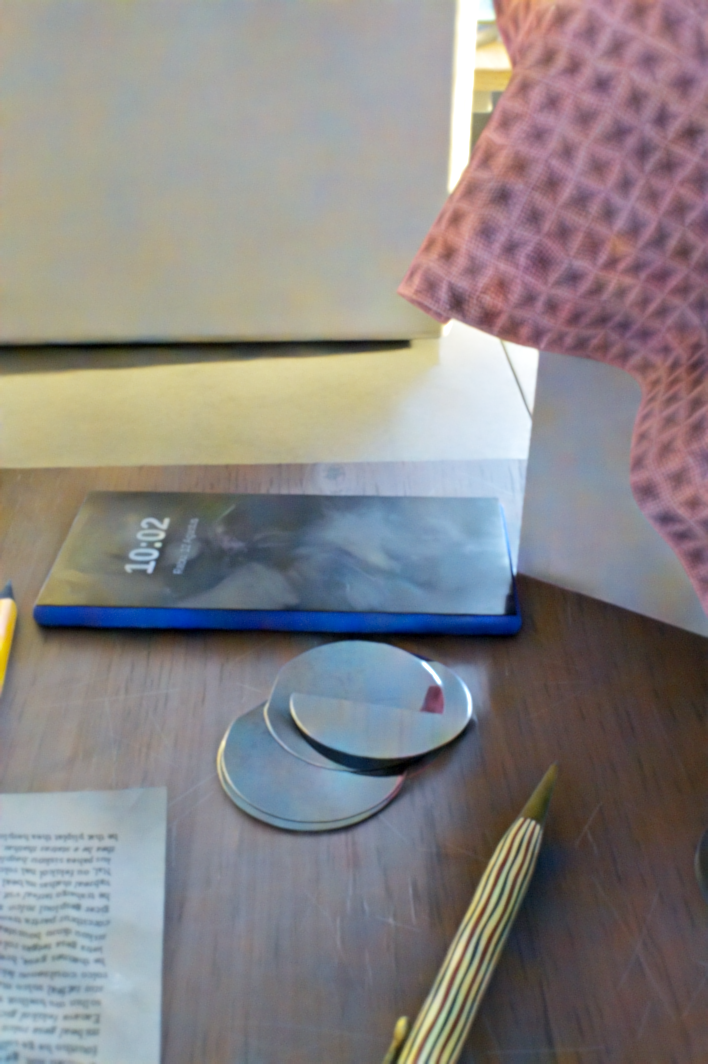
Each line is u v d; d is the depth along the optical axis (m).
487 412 0.544
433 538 0.356
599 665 0.314
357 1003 0.222
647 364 0.292
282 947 0.233
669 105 0.243
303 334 0.604
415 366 0.592
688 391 0.266
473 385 0.571
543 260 0.259
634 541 0.324
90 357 0.602
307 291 0.590
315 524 0.363
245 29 0.517
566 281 0.264
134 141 0.543
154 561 0.344
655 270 0.271
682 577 0.320
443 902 0.243
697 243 0.266
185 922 0.239
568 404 0.315
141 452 0.507
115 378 0.578
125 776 0.276
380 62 0.527
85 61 0.522
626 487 0.317
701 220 0.261
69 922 0.232
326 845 0.257
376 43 0.522
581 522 0.331
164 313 0.594
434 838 0.259
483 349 0.612
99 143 0.543
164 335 0.601
